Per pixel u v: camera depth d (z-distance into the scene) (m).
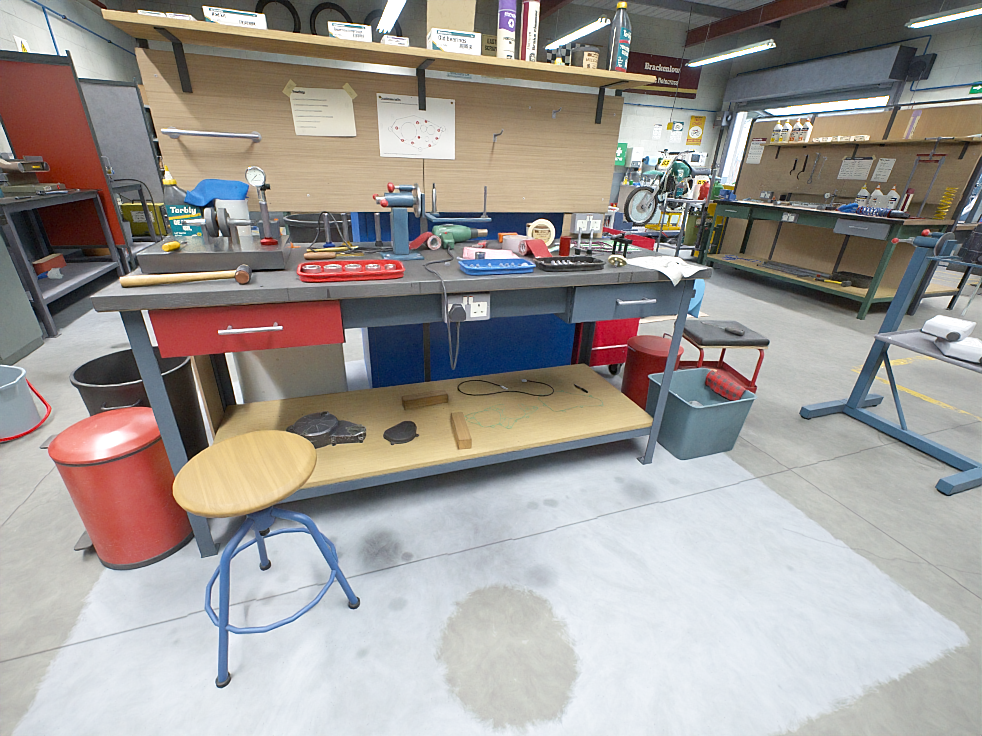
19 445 1.930
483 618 1.276
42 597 1.287
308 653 1.169
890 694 1.130
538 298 1.467
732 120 9.579
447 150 1.747
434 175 1.771
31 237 3.753
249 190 1.589
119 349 2.886
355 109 1.592
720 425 1.967
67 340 2.988
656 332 3.569
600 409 1.967
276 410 1.860
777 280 5.477
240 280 1.142
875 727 1.061
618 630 1.258
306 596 1.319
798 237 5.221
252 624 1.235
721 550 1.537
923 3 6.480
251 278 1.212
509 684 1.117
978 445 2.212
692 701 1.097
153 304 1.058
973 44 6.036
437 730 1.022
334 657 1.162
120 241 4.037
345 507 1.659
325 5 6.855
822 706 1.099
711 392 2.204
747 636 1.256
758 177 5.624
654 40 8.790
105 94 4.639
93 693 1.066
